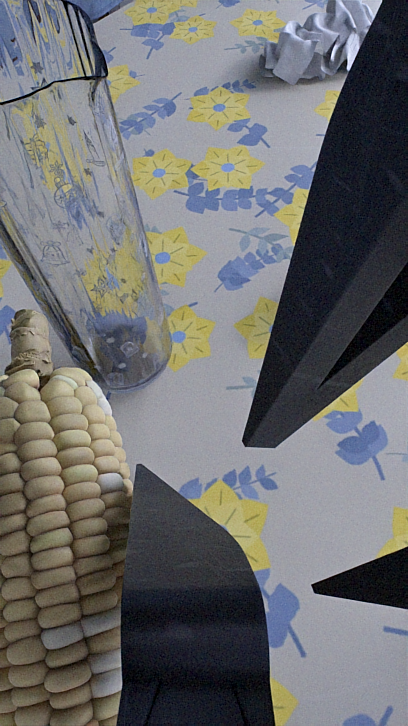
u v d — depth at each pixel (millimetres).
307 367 87
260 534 374
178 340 460
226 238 514
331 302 77
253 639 66
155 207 543
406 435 401
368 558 360
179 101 627
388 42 64
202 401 429
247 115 603
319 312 79
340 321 80
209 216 530
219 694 64
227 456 404
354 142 70
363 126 69
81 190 245
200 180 557
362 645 335
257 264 495
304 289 81
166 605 68
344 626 341
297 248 82
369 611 344
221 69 651
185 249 511
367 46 67
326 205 76
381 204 67
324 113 594
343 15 606
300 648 337
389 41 64
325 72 615
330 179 74
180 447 411
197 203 541
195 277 493
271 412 93
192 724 61
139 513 101
